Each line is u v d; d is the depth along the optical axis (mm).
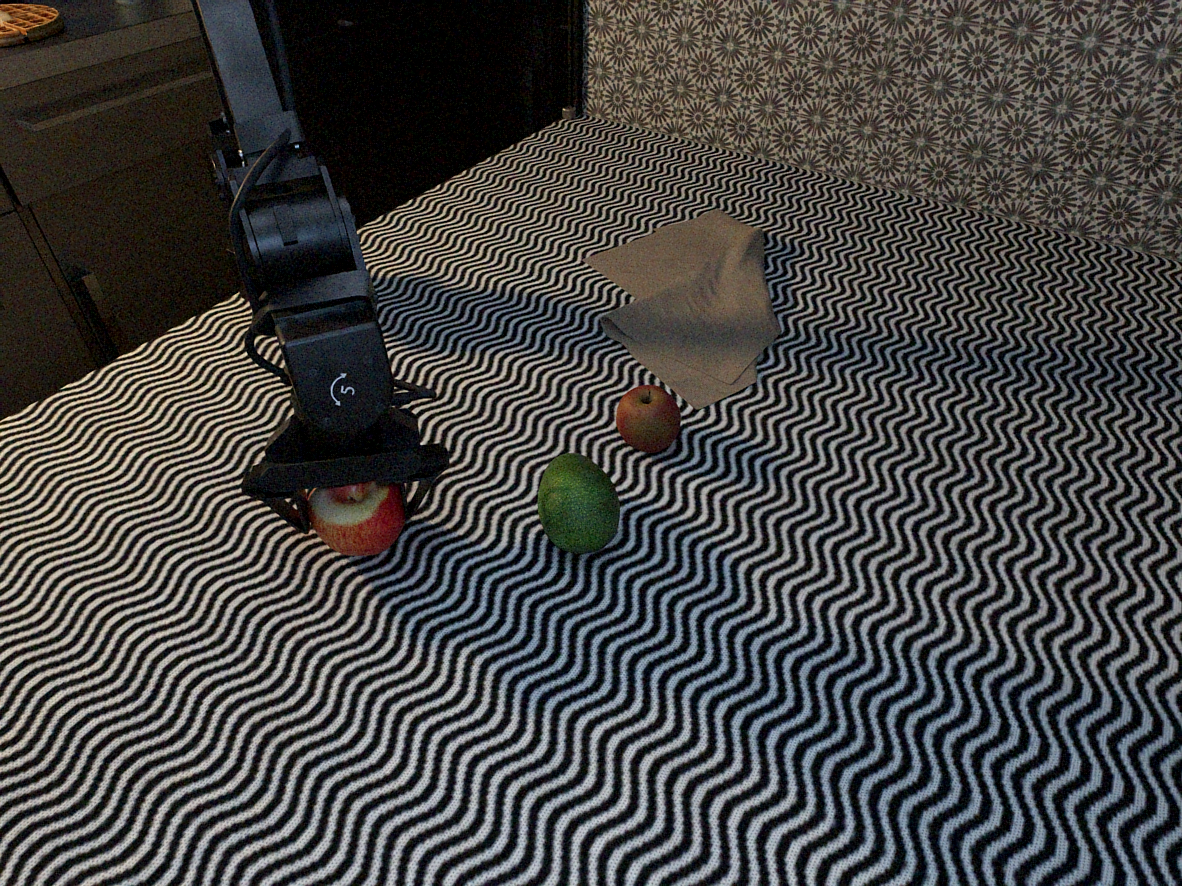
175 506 678
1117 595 623
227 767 508
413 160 1866
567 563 638
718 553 648
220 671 560
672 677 562
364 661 568
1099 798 502
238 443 739
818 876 465
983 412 791
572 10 1281
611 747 522
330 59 1506
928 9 1022
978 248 1050
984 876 466
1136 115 966
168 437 744
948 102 1071
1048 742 530
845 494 702
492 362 841
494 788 501
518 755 517
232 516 670
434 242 1038
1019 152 1059
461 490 698
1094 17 935
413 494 693
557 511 606
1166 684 564
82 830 478
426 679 558
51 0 1266
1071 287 978
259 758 513
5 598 604
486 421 769
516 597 612
